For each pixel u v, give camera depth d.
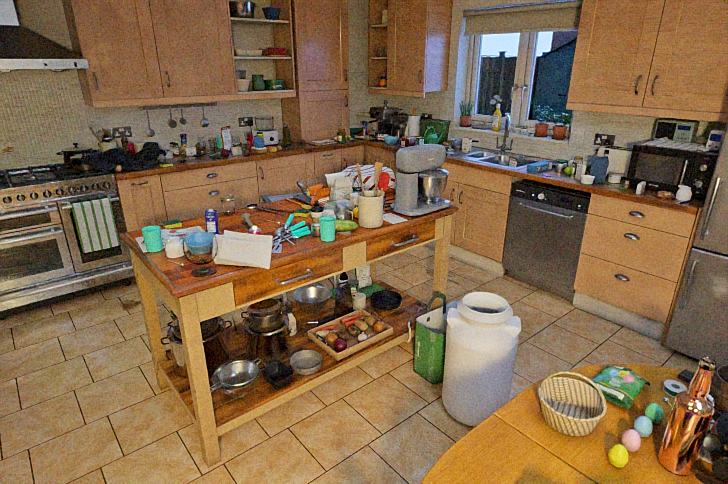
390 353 2.791
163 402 2.390
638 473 1.109
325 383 2.531
